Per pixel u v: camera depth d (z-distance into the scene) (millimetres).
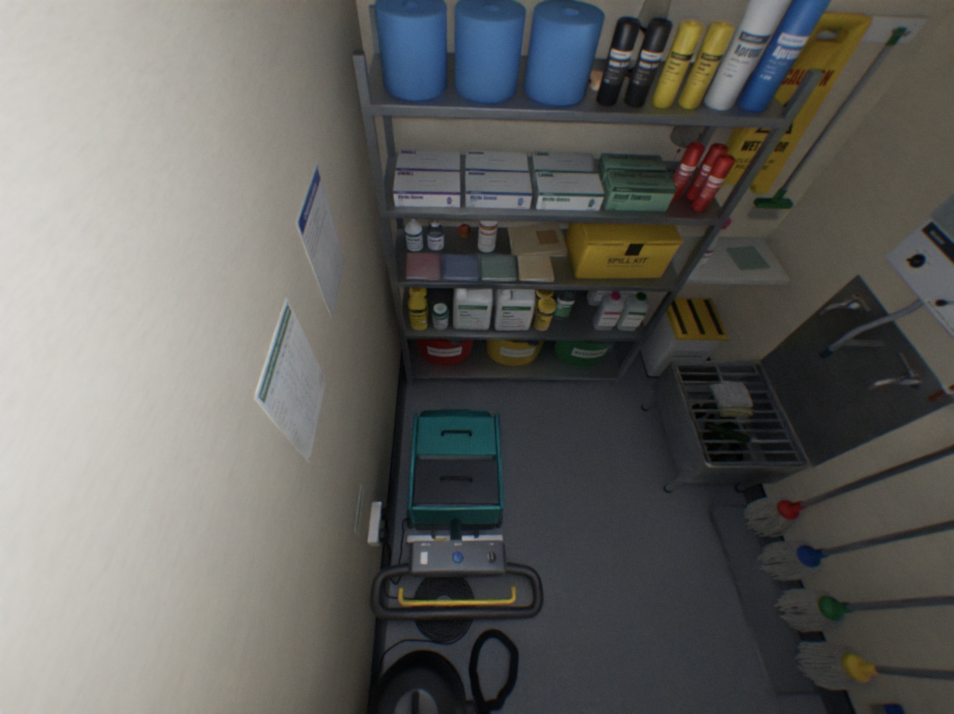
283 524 767
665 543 2046
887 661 1500
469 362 2485
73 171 337
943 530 1247
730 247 2029
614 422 2408
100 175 363
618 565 1982
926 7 1320
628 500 2158
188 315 486
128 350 396
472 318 2033
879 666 1423
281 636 763
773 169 1685
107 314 372
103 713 372
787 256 1968
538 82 1188
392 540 2003
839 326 1693
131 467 401
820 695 1732
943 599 1239
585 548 2019
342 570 1189
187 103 480
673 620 1864
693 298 2377
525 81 1238
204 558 522
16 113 293
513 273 1804
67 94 331
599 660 1771
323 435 1001
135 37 401
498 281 1798
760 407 2106
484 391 2491
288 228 777
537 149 1689
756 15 1057
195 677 506
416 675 1433
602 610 1875
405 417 2375
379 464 1781
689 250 2005
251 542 644
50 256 319
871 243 1573
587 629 1832
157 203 433
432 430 1798
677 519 2113
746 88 1227
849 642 1644
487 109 1192
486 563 1096
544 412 2427
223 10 553
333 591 1099
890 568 1493
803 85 1161
